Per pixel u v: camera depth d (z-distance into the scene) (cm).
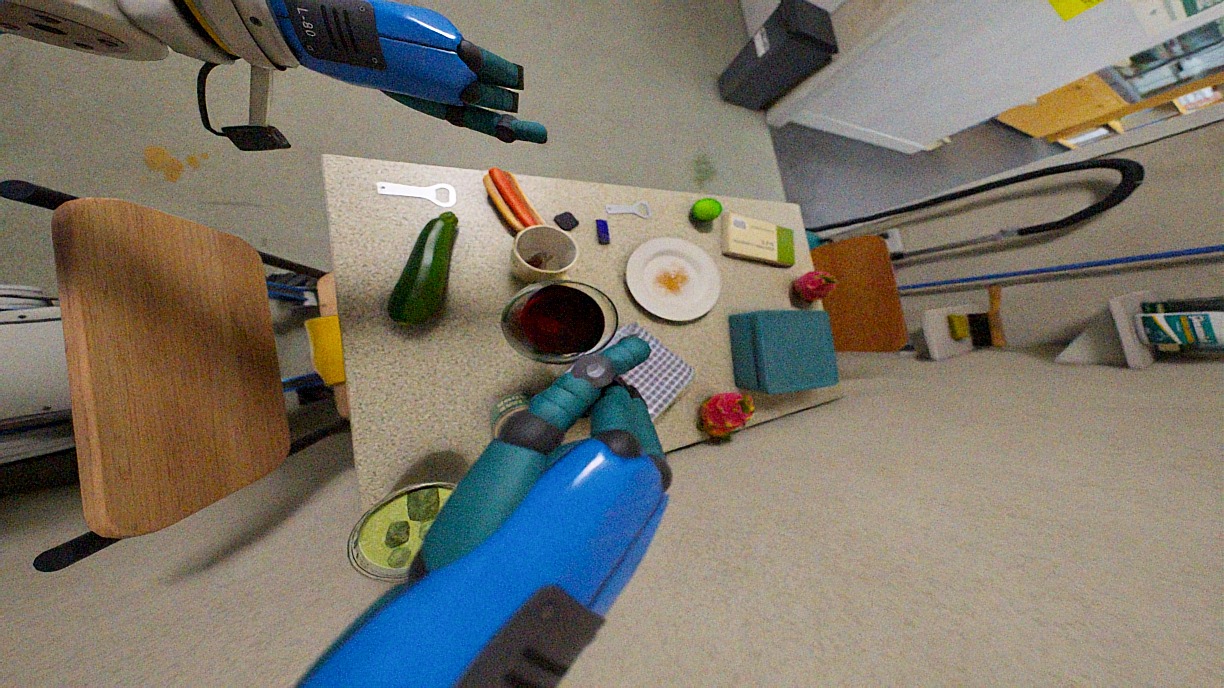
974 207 120.8
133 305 28.0
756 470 44.5
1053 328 107.9
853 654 20.0
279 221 92.0
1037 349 105.1
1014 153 390.3
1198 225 84.4
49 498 62.6
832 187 213.2
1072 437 44.5
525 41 134.1
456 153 115.4
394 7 16.2
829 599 23.9
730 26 194.0
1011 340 116.8
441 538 7.9
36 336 51.2
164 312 30.3
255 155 92.0
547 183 49.4
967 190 113.8
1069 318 104.8
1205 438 40.6
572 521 8.0
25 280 72.0
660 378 44.8
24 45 77.2
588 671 20.6
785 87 173.0
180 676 23.2
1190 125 83.0
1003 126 383.1
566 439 44.6
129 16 14.2
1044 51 167.4
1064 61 176.6
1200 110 81.7
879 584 24.7
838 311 85.4
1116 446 41.0
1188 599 21.2
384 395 36.9
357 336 36.7
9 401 49.2
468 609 6.7
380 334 37.6
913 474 39.4
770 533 31.6
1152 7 146.4
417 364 38.7
